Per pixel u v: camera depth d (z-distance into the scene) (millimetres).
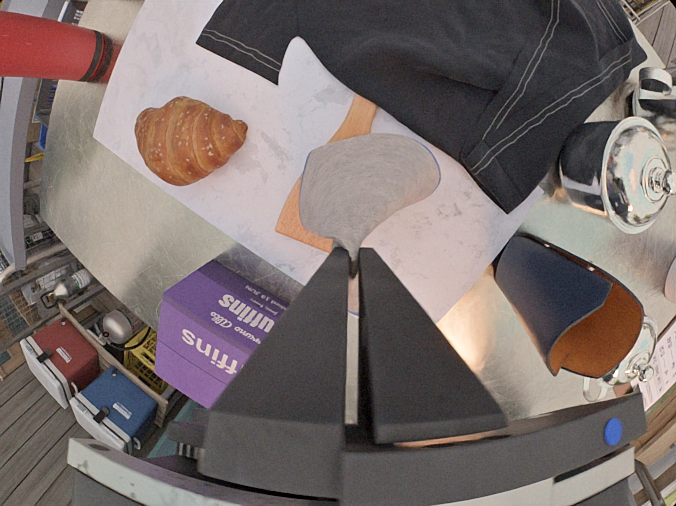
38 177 1375
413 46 169
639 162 105
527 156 193
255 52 204
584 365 140
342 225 121
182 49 211
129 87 231
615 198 126
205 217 272
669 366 230
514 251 207
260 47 202
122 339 1127
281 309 278
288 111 223
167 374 252
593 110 154
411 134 214
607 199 133
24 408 796
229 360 223
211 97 227
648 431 723
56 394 894
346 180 153
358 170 156
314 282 81
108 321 1090
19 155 313
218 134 209
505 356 274
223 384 237
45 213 328
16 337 986
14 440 617
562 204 208
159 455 912
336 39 192
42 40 127
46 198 315
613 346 129
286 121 226
